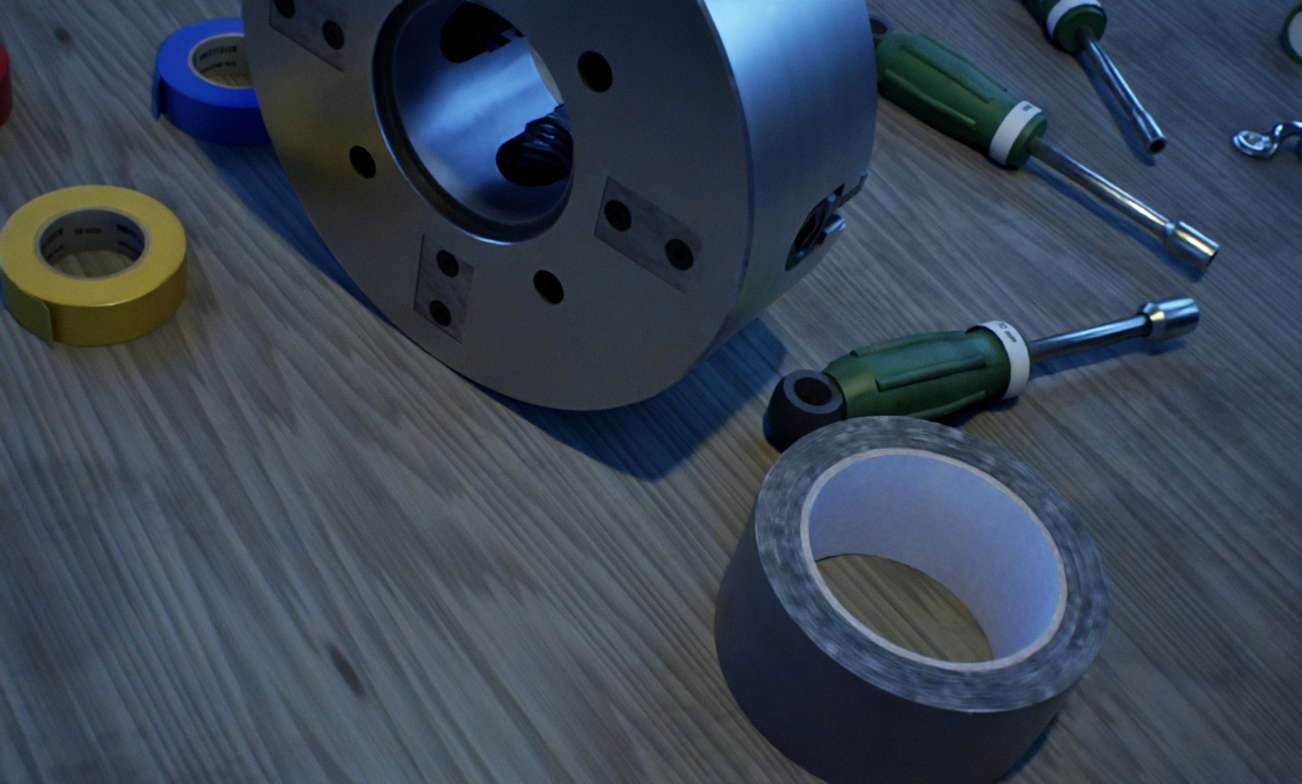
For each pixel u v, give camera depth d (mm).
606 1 386
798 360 548
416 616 436
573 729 421
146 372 479
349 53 456
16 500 434
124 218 501
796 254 442
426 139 473
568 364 469
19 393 462
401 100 465
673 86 387
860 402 505
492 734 414
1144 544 520
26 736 383
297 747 399
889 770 414
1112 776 448
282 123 494
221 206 541
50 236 493
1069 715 461
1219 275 645
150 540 434
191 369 484
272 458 466
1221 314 625
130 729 391
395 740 407
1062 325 596
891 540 484
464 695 421
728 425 518
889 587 482
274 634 422
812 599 407
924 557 485
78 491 441
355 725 407
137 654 407
